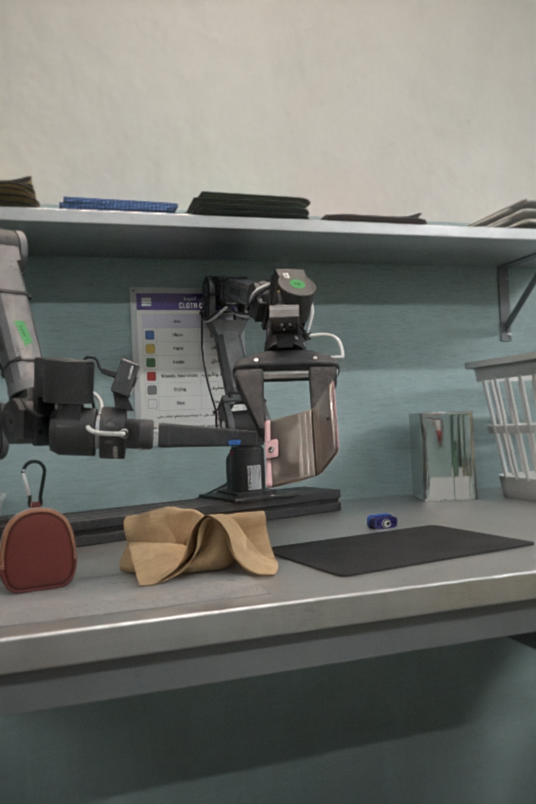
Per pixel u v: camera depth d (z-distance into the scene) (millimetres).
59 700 668
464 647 1619
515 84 1706
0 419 1061
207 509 1199
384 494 1570
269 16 1523
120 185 1417
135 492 1408
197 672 708
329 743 1514
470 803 1611
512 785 1646
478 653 1629
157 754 1405
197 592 751
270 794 1472
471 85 1669
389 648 771
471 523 1130
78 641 638
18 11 1369
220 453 1462
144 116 1436
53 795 1345
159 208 1211
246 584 777
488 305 1665
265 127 1513
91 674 677
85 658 640
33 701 661
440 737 1594
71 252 1351
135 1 1437
